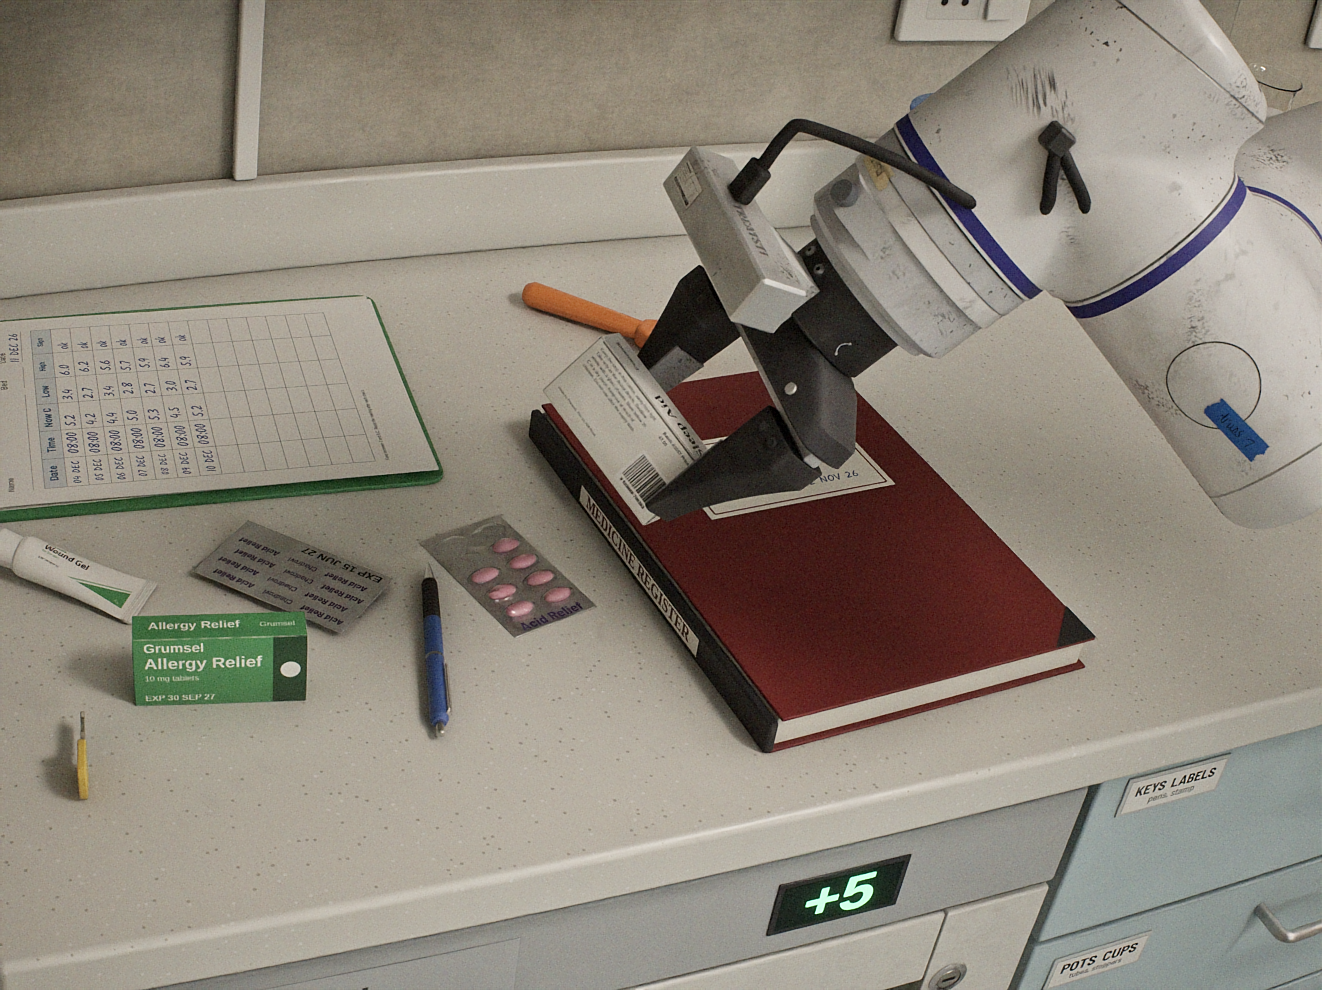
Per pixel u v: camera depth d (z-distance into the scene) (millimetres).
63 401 1149
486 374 1250
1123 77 763
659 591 1066
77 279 1259
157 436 1134
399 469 1139
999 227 791
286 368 1215
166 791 906
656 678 1028
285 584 1038
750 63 1400
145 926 835
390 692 988
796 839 970
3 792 886
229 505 1097
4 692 942
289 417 1170
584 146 1387
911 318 816
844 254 813
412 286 1330
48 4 1152
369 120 1303
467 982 956
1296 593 1180
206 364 1206
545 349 1285
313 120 1285
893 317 815
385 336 1265
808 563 1092
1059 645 1062
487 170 1343
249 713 959
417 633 1030
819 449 830
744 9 1369
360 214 1322
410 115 1314
